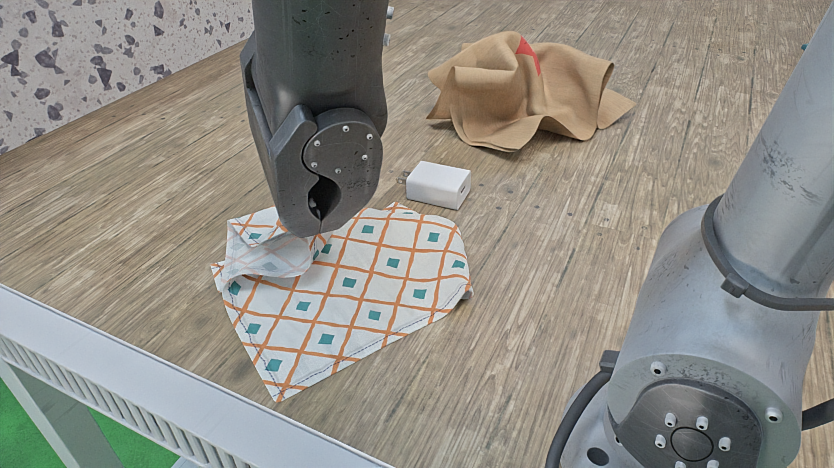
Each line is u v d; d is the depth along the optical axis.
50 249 0.463
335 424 0.330
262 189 0.529
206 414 0.340
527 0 0.998
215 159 0.575
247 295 0.409
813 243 0.185
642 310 0.236
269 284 0.417
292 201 0.330
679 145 0.583
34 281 0.432
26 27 0.580
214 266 0.441
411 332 0.384
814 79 0.168
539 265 0.438
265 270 0.409
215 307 0.407
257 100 0.334
